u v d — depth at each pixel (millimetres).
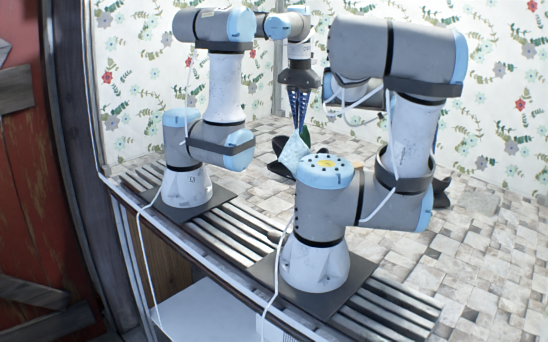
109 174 1038
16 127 948
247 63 1430
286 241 624
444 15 1007
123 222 1133
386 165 494
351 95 569
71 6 938
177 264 1666
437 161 1187
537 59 828
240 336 1291
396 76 403
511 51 885
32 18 870
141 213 888
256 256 668
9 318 1063
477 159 1074
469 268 675
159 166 1017
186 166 787
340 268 573
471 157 1089
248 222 785
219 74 663
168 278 1645
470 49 984
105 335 1466
